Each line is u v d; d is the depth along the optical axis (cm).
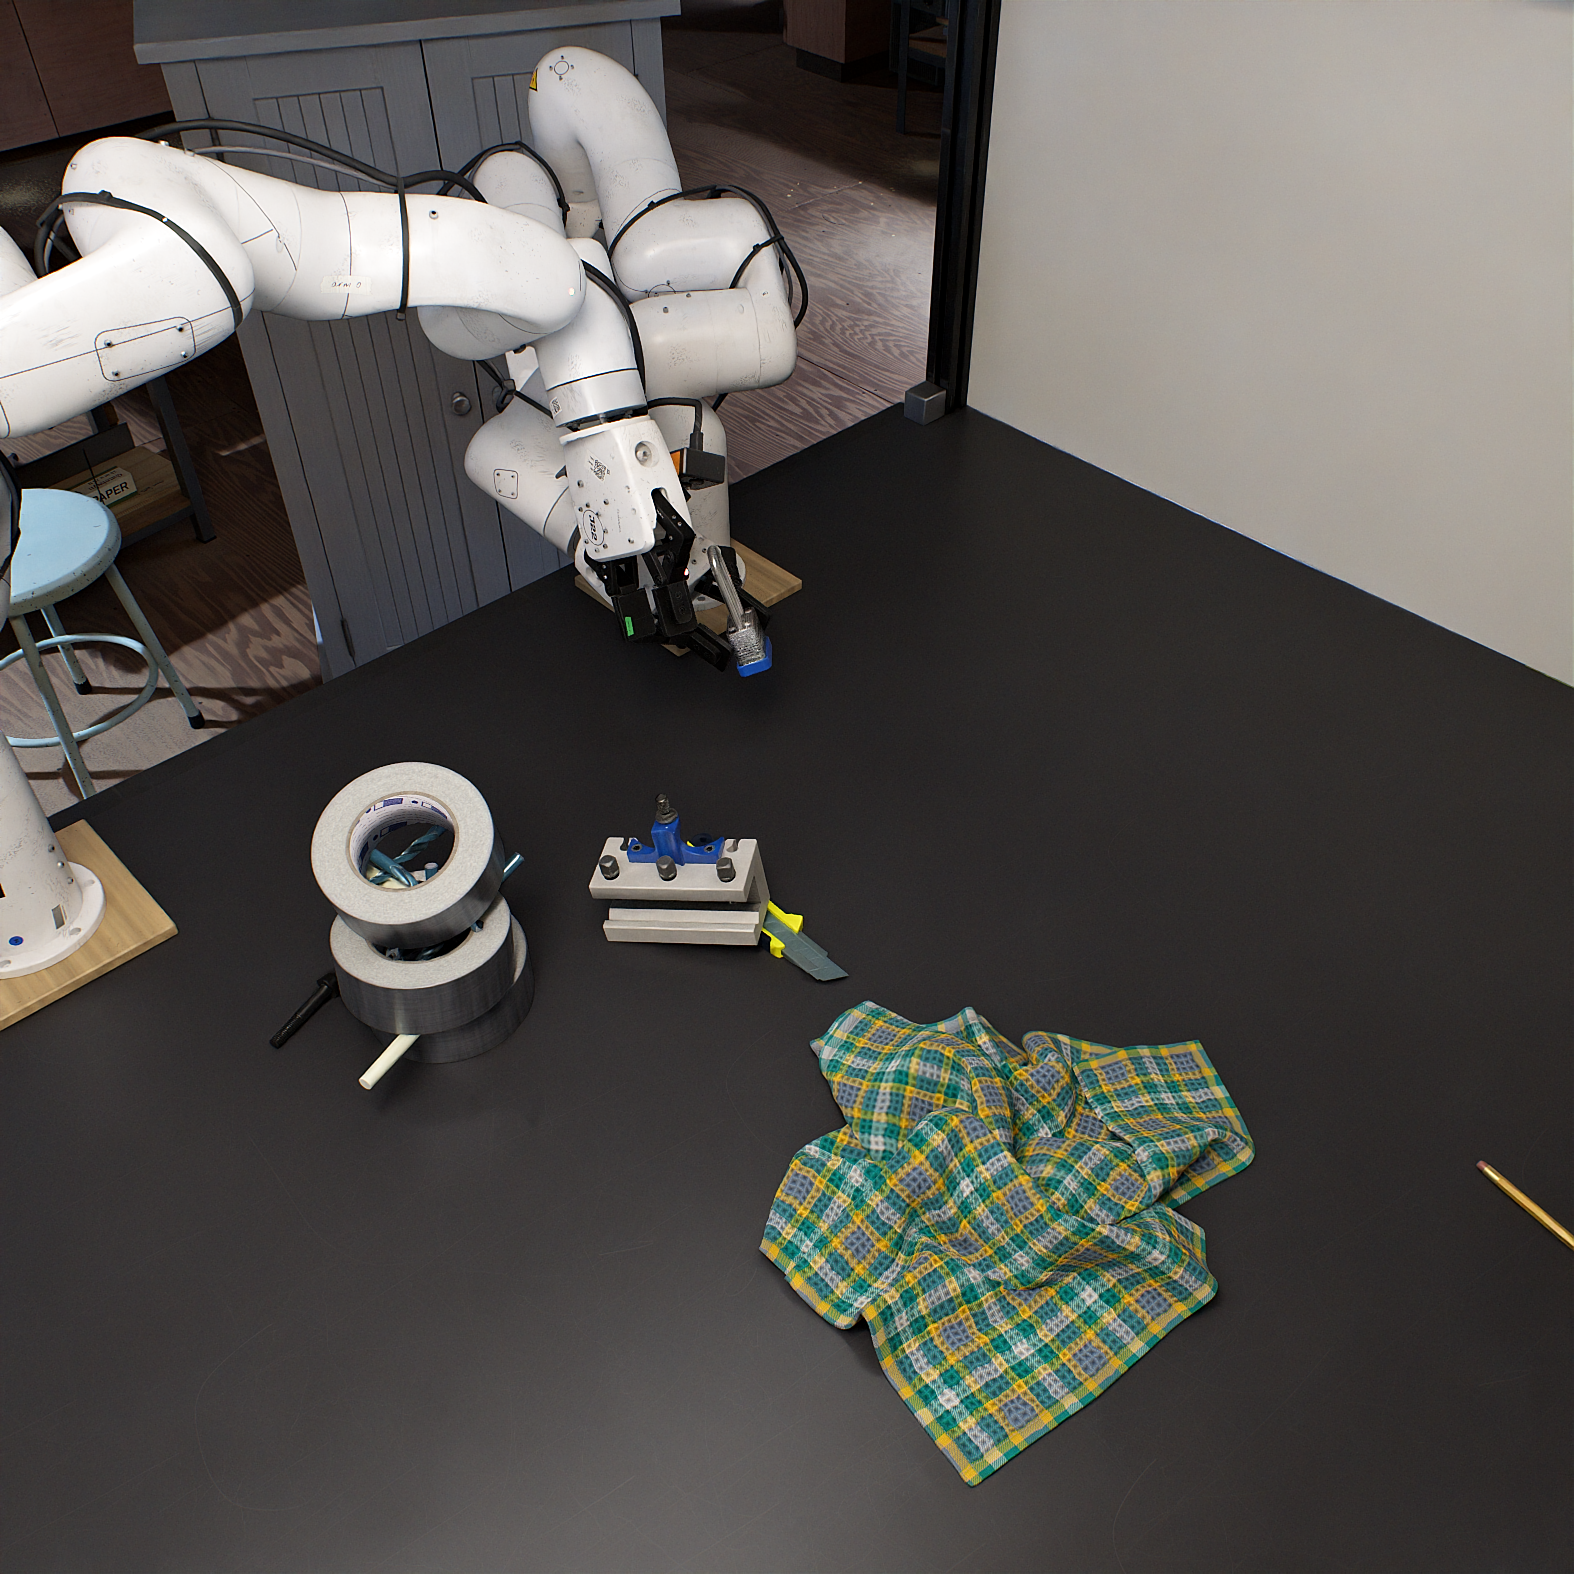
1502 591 148.4
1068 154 161.8
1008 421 186.8
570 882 129.0
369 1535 89.5
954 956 122.5
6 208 467.7
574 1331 98.8
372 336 234.0
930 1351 97.3
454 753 141.6
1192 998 119.1
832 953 122.8
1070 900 127.0
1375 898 127.0
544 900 127.4
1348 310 146.4
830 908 126.5
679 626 119.3
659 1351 97.7
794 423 368.0
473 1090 113.0
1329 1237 103.6
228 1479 92.1
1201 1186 106.2
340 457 245.2
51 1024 118.0
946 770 139.4
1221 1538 89.1
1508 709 145.3
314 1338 98.6
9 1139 110.2
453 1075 114.0
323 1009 118.9
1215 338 158.9
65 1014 118.8
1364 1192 106.1
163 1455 93.2
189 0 211.7
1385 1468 92.1
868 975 121.0
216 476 350.8
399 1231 104.3
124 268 85.0
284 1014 118.5
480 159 145.8
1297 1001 118.8
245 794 137.5
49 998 119.1
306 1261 102.7
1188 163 151.7
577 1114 111.3
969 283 178.9
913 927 124.9
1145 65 150.2
